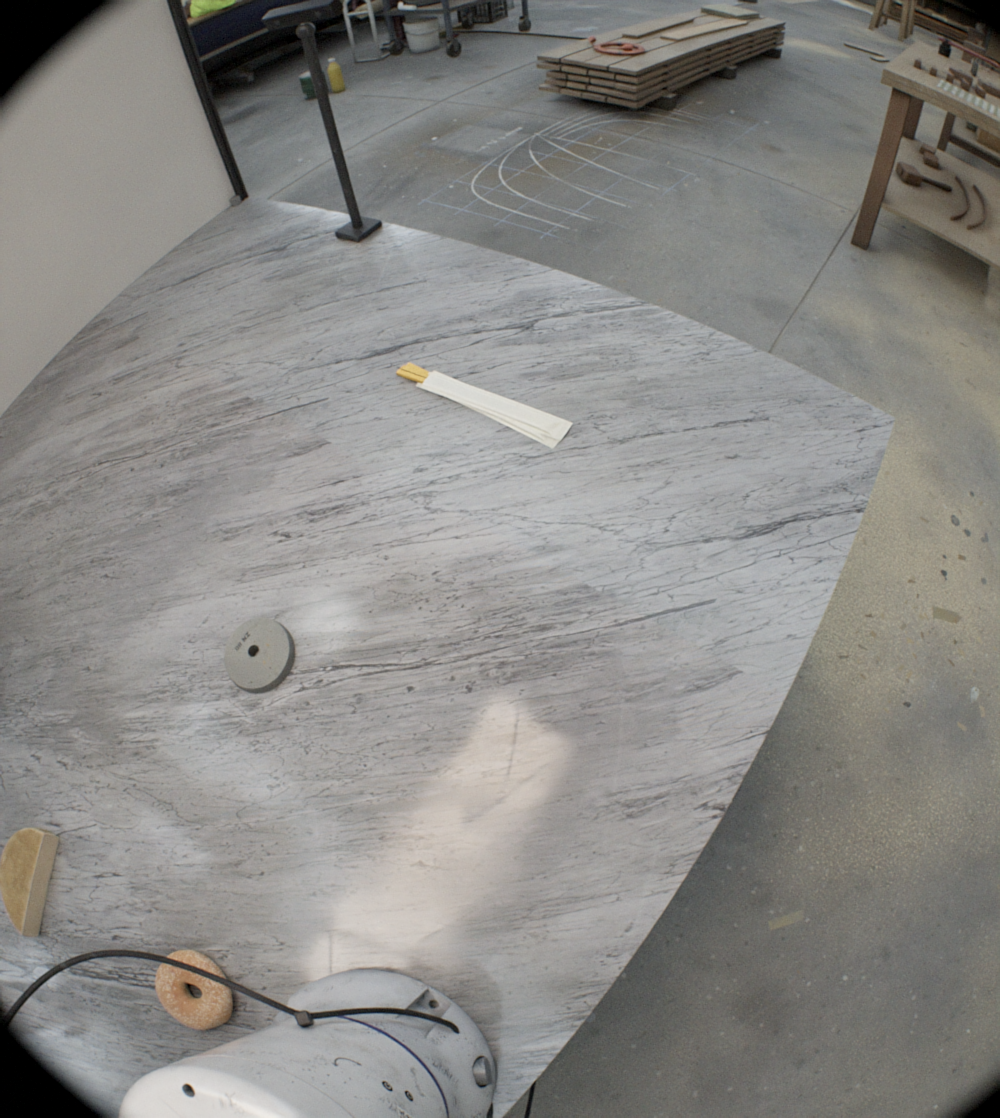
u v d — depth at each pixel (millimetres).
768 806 1132
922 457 1504
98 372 837
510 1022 419
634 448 679
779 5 4816
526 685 563
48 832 480
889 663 1248
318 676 576
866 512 1432
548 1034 412
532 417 697
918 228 2088
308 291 863
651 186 2192
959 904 967
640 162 2308
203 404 765
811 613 576
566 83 2530
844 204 2152
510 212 2124
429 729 548
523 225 2072
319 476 688
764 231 2022
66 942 435
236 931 458
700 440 680
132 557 655
